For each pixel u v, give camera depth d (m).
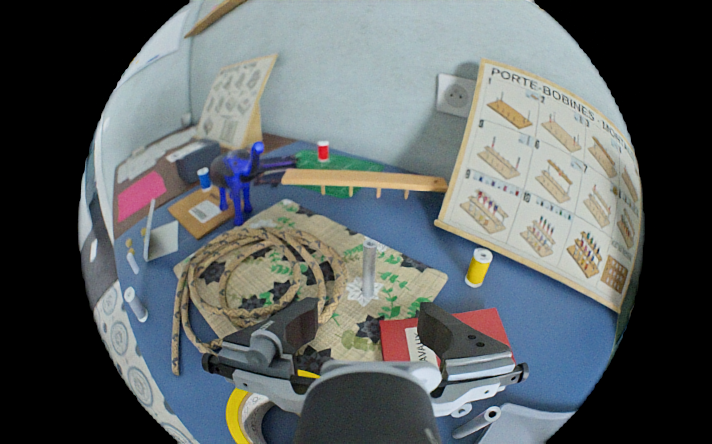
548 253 0.337
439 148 0.565
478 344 0.133
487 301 0.312
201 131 0.899
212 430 0.155
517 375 0.110
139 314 0.239
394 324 0.275
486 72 0.371
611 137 0.236
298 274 0.334
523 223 0.360
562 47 0.242
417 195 0.522
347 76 0.610
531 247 0.353
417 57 0.481
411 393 0.084
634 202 0.207
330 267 0.360
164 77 1.006
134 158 0.870
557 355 0.223
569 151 0.306
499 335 0.255
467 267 0.363
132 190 0.577
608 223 0.265
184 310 0.270
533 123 0.338
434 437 0.063
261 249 0.385
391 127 0.614
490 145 0.383
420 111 0.548
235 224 0.423
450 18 0.380
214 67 0.959
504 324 0.280
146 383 0.651
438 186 0.472
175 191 0.547
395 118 0.595
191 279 0.301
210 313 0.283
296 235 0.390
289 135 0.847
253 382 0.106
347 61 0.585
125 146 0.972
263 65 0.686
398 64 0.517
